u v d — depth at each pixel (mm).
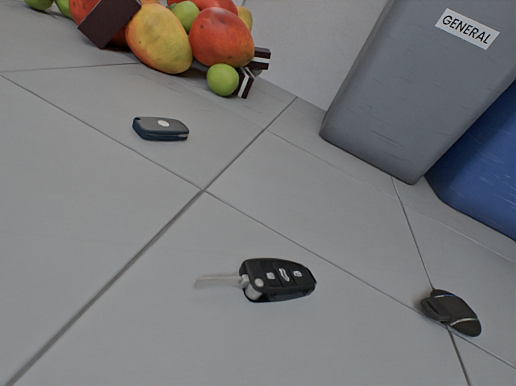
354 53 910
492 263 499
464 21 522
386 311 291
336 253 338
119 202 266
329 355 224
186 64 620
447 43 543
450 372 259
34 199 232
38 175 254
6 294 170
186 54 603
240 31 605
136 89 495
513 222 636
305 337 228
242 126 554
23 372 147
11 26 500
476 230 608
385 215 483
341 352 230
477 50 533
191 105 537
